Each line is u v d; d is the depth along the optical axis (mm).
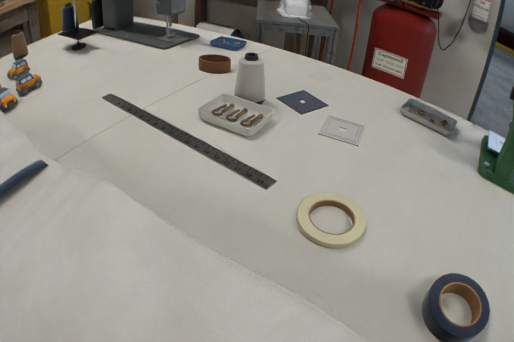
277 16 1570
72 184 420
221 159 644
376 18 1723
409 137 753
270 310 300
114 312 285
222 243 502
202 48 1096
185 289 311
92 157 635
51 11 2164
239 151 671
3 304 269
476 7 1557
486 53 1756
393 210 570
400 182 628
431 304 401
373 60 1823
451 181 641
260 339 279
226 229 523
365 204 579
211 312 295
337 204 566
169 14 1047
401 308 425
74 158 630
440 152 718
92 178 425
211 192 581
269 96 849
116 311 286
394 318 413
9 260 314
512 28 4832
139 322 281
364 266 480
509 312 402
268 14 1592
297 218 536
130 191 571
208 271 325
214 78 915
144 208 381
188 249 342
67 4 1030
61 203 392
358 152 692
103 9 1220
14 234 348
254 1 2612
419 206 581
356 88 926
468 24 1637
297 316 296
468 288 419
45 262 318
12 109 782
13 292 283
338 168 649
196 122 742
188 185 591
